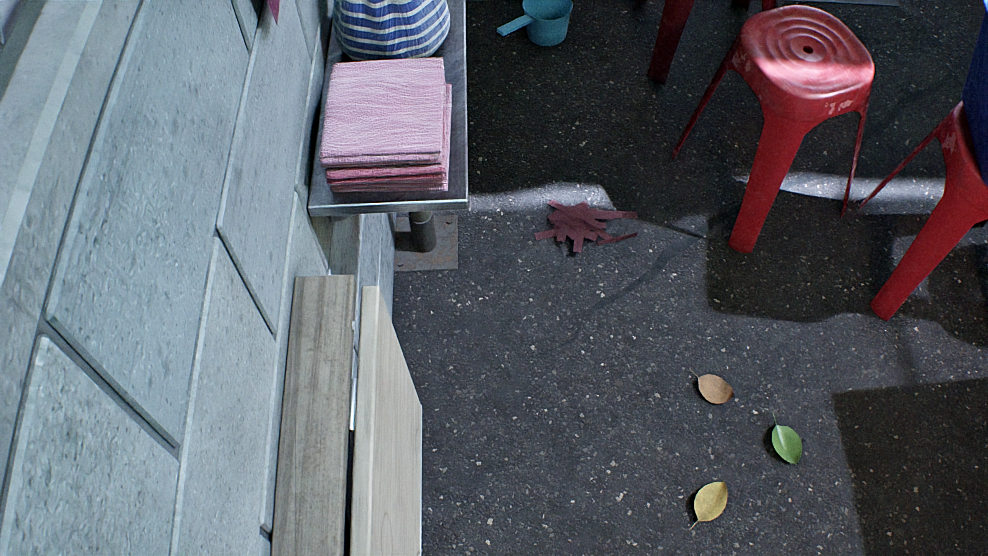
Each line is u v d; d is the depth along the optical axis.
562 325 1.783
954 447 1.595
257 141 0.788
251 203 0.765
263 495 0.765
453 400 1.701
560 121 2.081
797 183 1.961
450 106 1.069
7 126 0.388
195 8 0.609
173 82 0.567
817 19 1.634
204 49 0.633
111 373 0.459
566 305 1.807
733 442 1.631
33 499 0.359
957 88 2.131
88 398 0.426
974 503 1.529
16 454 0.352
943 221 1.517
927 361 1.702
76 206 0.427
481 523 1.566
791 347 1.735
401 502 1.004
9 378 0.347
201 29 0.624
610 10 2.299
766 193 1.717
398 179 0.976
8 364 0.347
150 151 0.527
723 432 1.643
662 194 1.954
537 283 1.838
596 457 1.628
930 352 1.713
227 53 0.693
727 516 1.552
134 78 0.498
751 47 1.584
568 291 1.825
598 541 1.540
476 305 1.815
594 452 1.633
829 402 1.665
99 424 0.438
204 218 0.634
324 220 1.111
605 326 1.778
